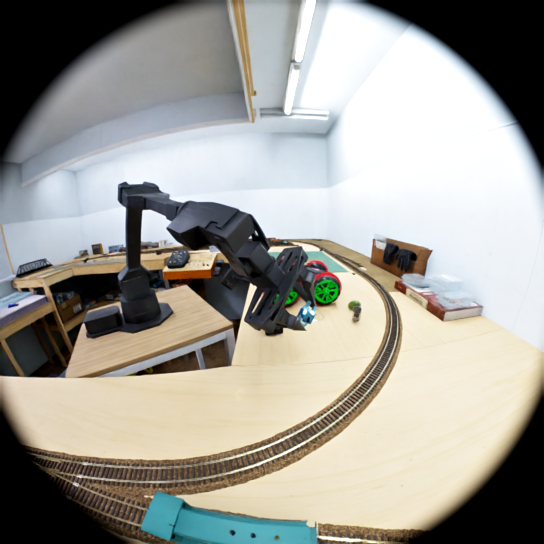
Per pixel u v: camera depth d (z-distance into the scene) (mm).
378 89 798
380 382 282
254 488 153
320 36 581
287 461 181
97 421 206
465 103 362
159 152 1902
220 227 224
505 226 339
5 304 912
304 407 260
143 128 1141
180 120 1141
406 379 282
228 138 1886
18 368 850
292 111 1355
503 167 306
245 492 149
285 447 198
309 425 223
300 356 375
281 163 1990
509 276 340
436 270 643
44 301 1180
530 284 278
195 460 178
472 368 265
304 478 162
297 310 566
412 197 741
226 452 192
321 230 2179
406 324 448
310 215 2162
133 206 330
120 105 954
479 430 158
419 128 610
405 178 764
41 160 1122
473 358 287
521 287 304
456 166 470
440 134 513
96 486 121
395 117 741
